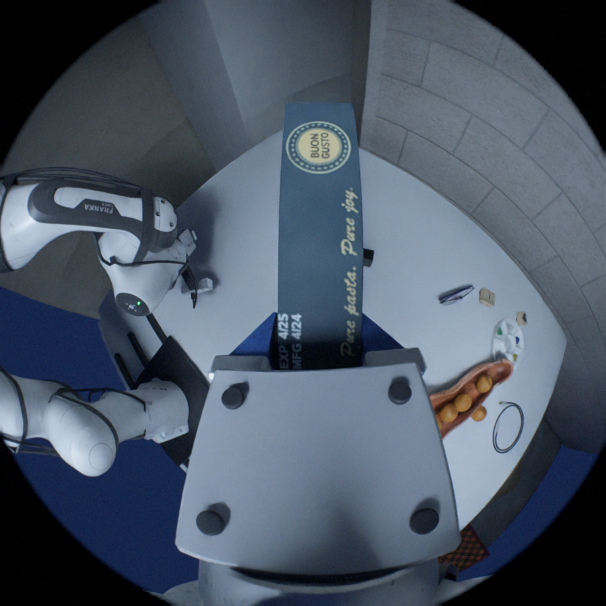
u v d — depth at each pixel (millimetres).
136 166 937
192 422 464
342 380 52
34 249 99
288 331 87
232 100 642
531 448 906
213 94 648
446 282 540
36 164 294
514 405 403
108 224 178
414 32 212
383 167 675
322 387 51
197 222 667
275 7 267
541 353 434
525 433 365
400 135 645
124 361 550
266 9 265
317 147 79
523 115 216
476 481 354
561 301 491
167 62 477
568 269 392
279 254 84
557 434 826
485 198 579
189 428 459
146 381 501
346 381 51
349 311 85
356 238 82
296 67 645
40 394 124
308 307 86
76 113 331
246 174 712
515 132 285
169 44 341
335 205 81
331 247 83
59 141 352
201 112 839
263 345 88
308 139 79
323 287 85
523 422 376
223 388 51
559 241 381
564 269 413
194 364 533
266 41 431
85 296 1107
